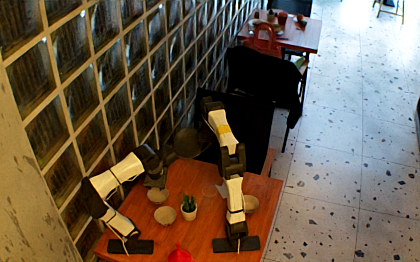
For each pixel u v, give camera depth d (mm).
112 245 1503
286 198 2666
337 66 4153
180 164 1897
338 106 3540
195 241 1539
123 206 1684
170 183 1797
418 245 2248
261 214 1647
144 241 1524
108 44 1330
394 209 2527
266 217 1633
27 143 1005
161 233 1571
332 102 3591
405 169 2847
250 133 2256
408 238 2307
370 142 3123
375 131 3241
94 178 1209
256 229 1583
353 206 2578
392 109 3510
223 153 1313
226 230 1467
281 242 2371
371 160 2947
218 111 1445
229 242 1498
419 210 2496
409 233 2340
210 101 1550
